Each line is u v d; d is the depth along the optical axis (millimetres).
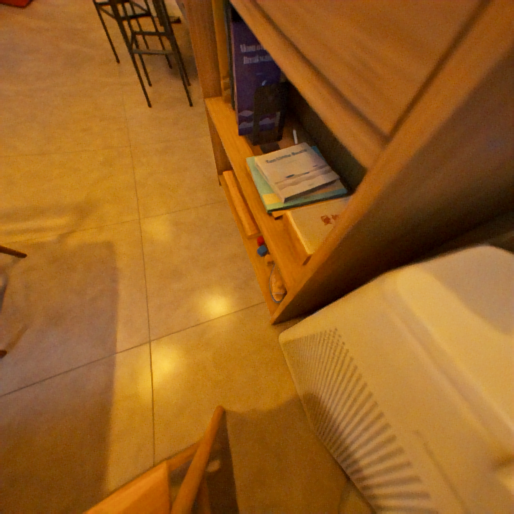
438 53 83
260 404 583
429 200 151
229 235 873
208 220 911
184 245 842
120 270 779
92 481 516
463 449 119
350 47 116
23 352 643
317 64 142
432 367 121
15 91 1322
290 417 572
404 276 133
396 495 206
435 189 138
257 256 744
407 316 126
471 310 123
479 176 144
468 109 83
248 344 658
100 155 1099
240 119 554
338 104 135
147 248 830
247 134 597
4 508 505
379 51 102
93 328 676
